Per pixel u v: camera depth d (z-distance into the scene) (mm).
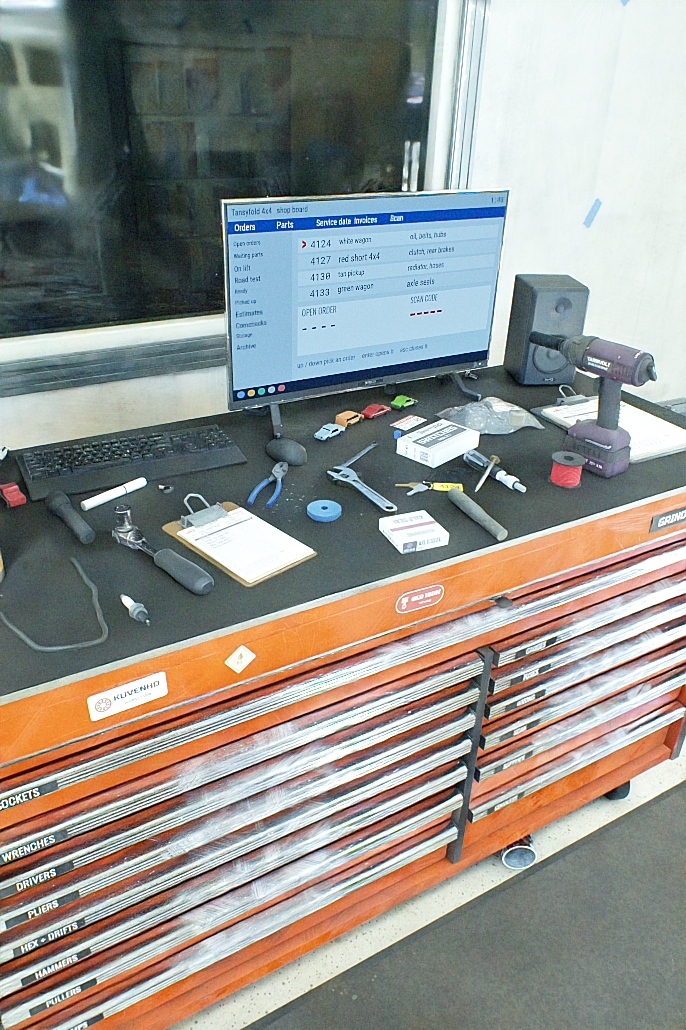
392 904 1780
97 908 1290
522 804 1937
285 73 5116
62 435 1998
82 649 1098
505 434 1810
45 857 1204
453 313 1927
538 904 1959
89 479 1517
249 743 1327
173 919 1446
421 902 1958
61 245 3540
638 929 1910
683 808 2234
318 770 1462
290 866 1550
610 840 2131
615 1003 1755
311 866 1555
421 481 1587
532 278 2055
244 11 5111
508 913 1935
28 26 4567
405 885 1794
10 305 3819
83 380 1944
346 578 1274
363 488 1529
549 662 1658
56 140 4890
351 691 1423
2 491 1436
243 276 1611
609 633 1744
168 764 1271
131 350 1972
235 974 1605
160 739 1197
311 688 1320
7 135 4747
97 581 1242
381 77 5042
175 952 1495
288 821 1450
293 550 1328
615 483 1609
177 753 1271
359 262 1733
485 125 2227
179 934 1427
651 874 2044
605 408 1599
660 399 3188
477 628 1480
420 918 1921
